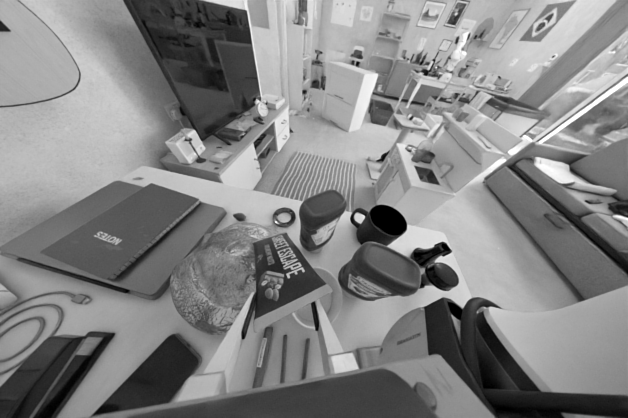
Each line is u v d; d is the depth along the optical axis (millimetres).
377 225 400
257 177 1373
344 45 3985
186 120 1012
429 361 55
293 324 255
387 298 300
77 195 628
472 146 859
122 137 725
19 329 209
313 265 323
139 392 185
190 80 783
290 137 2177
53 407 171
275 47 2176
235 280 206
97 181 675
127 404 178
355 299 292
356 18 3601
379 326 269
